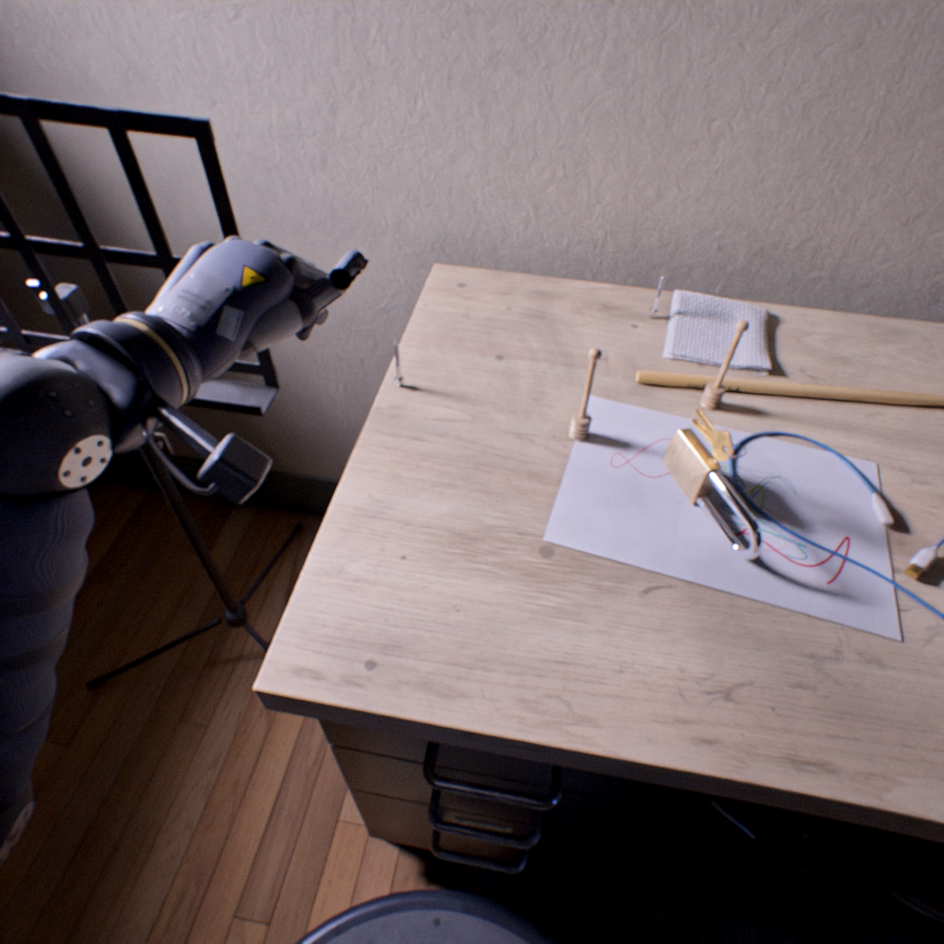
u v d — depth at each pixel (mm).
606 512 575
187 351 355
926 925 904
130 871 1002
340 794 1085
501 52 722
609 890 1004
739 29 671
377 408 662
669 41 688
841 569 541
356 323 1053
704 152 764
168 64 796
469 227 890
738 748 438
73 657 1237
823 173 759
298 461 1360
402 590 515
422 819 807
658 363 729
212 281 379
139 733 1143
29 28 797
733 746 439
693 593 521
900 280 841
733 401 688
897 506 593
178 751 1124
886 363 743
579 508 577
